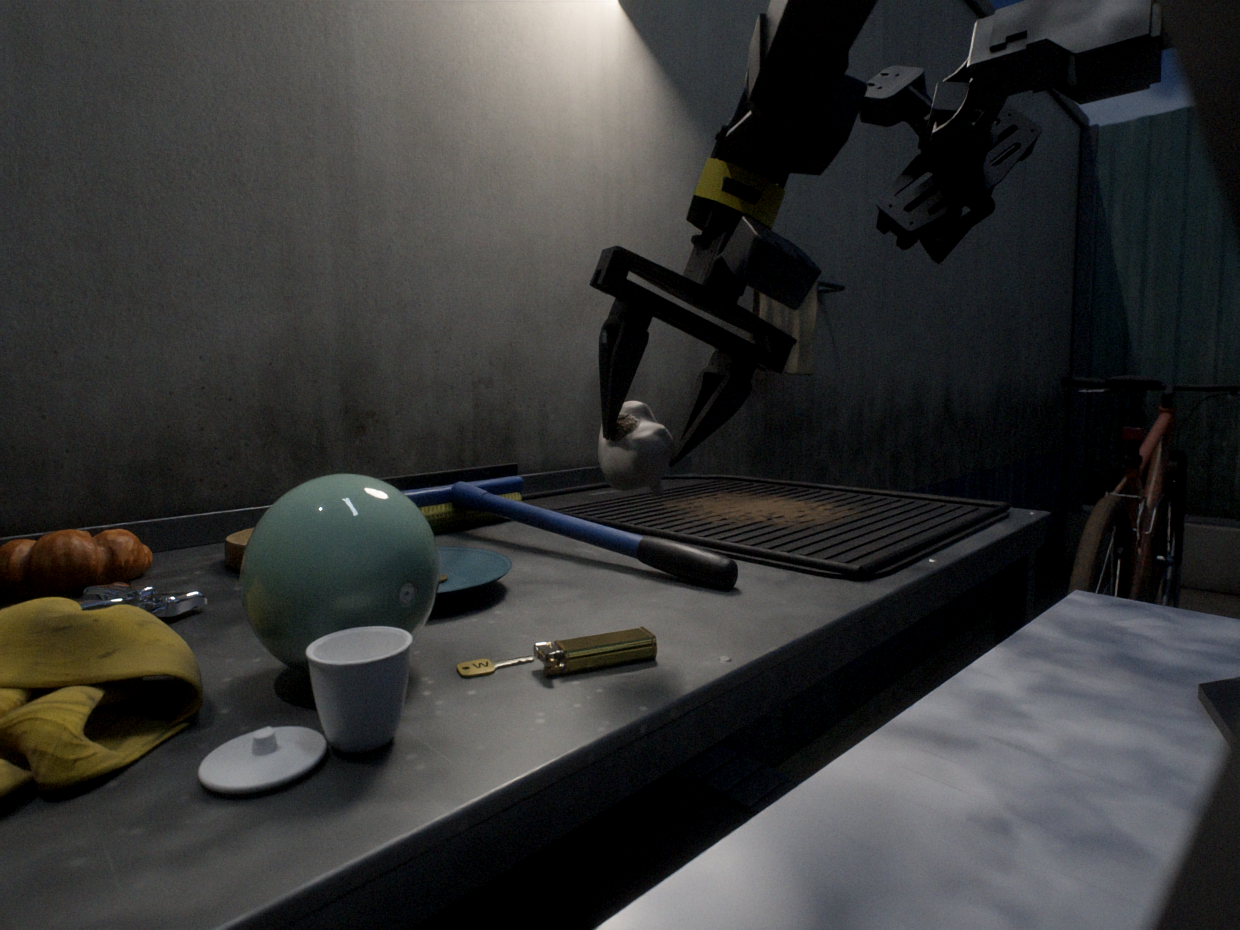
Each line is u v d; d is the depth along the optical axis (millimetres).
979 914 284
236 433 851
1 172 689
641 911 287
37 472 720
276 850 277
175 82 788
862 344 2018
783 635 511
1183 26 87
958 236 629
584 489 1182
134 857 274
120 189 757
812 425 1838
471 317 1080
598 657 450
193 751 354
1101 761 397
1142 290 3513
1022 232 3041
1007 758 401
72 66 723
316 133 901
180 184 797
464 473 910
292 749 339
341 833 288
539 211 1163
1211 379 3339
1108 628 612
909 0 2125
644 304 470
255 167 852
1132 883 301
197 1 800
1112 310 3610
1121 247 3568
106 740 360
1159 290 3469
